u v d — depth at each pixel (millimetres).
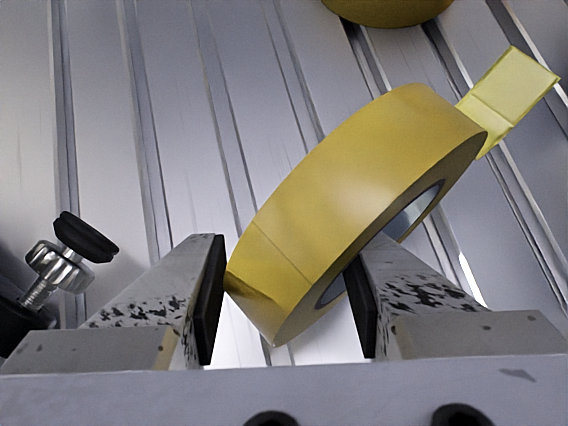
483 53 219
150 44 231
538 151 196
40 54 232
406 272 81
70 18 242
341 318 171
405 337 59
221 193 195
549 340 56
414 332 59
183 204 194
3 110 219
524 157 195
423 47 222
